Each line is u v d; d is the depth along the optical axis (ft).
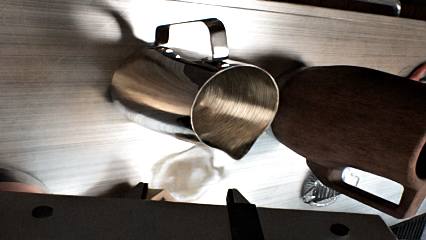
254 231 0.457
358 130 1.237
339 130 1.278
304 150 1.411
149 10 1.167
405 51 1.957
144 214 0.469
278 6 1.426
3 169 1.072
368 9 5.702
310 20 1.534
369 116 1.220
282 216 0.495
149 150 1.344
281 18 1.451
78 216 0.452
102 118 1.208
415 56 2.022
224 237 0.444
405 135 1.144
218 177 1.567
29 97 1.071
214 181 1.563
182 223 0.460
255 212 0.493
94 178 1.267
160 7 1.182
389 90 1.244
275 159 1.716
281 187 1.808
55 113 1.125
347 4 5.429
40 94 1.084
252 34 1.405
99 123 1.209
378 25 1.770
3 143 1.077
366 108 1.233
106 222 0.447
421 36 1.986
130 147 1.299
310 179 1.908
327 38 1.621
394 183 2.392
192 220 0.468
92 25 1.093
